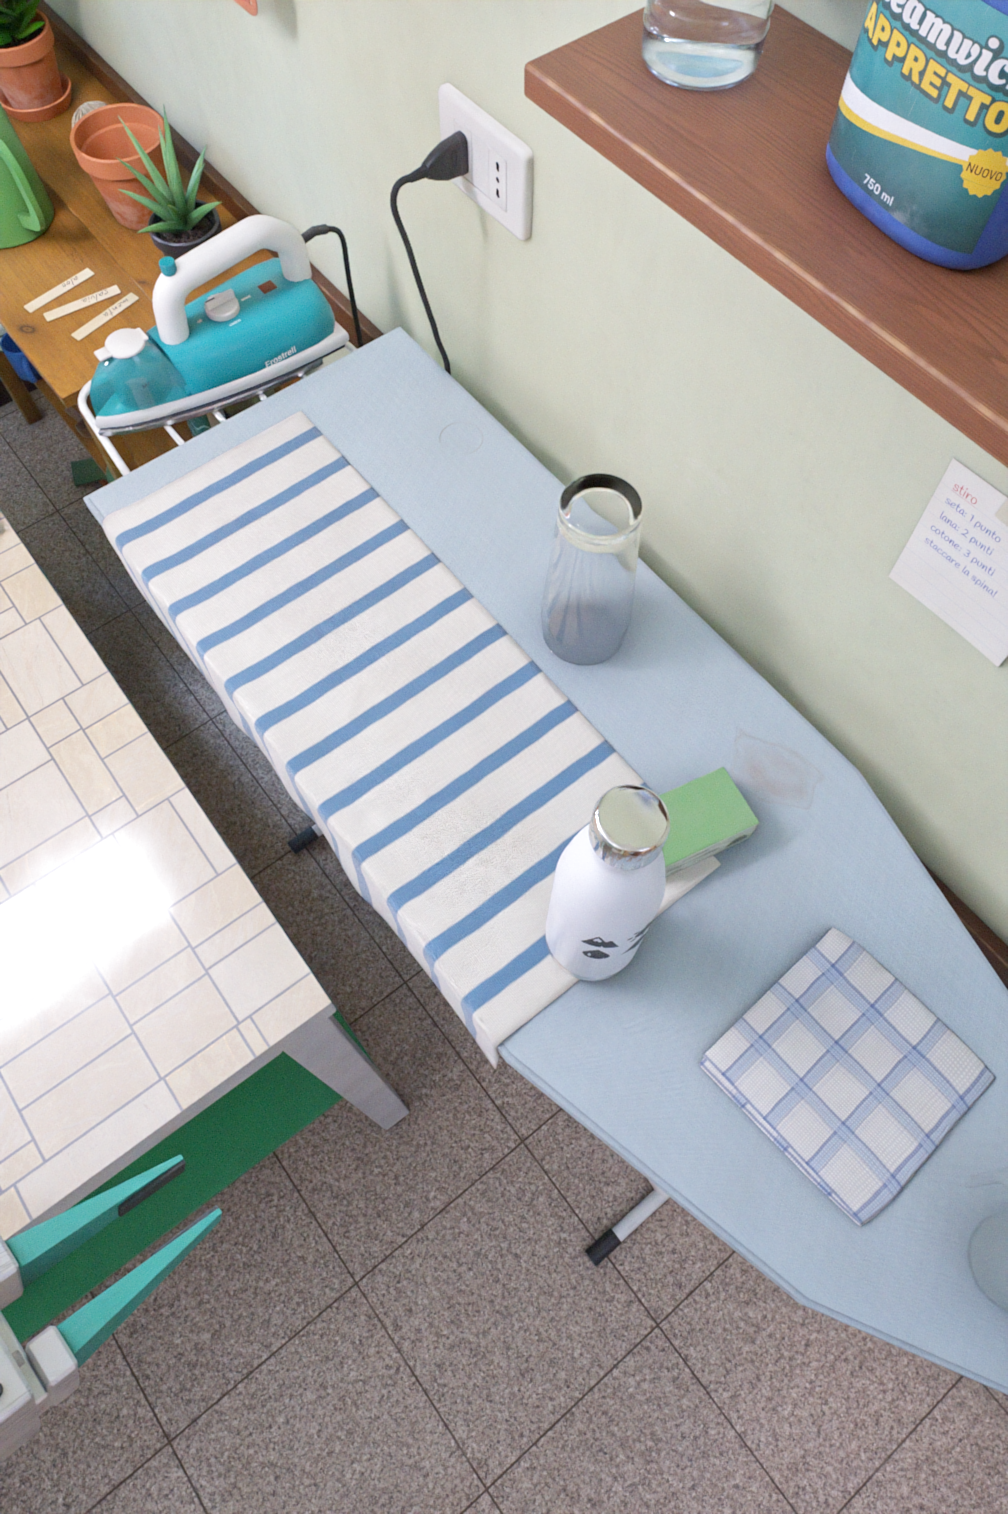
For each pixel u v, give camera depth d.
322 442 0.985
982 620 0.673
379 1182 1.493
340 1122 1.530
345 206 1.092
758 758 0.834
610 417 0.904
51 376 1.213
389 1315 1.417
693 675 0.870
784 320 0.665
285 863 1.715
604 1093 0.717
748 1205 0.685
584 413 0.936
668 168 0.475
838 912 0.776
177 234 1.241
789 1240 0.675
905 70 0.401
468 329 1.026
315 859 1.718
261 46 1.038
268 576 0.915
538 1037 0.734
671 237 0.707
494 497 0.957
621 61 0.512
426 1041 1.584
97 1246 1.247
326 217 1.147
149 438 1.824
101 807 0.806
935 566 0.679
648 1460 1.342
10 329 1.249
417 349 1.043
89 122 1.271
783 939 0.767
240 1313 1.418
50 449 2.124
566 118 0.510
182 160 1.378
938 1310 0.657
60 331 1.247
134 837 0.795
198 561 0.923
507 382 1.023
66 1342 0.379
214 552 0.927
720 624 0.956
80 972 0.747
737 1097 0.712
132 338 0.947
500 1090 1.551
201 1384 1.380
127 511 0.946
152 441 1.820
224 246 0.932
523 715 0.851
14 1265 0.389
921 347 0.423
